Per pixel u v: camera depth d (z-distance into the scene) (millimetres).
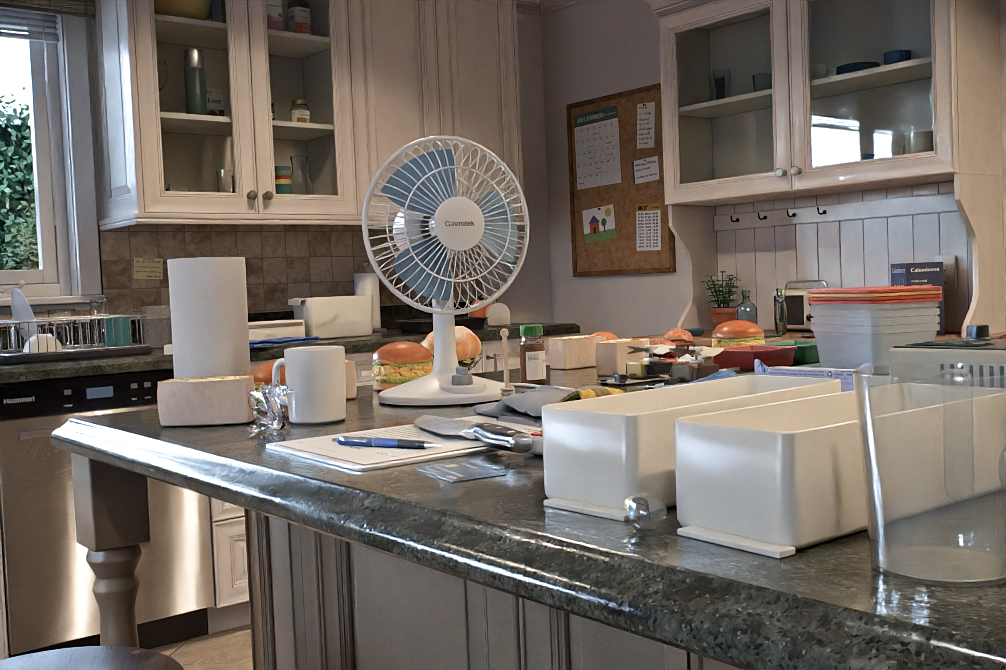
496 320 4151
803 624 542
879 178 3285
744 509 665
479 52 4233
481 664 1254
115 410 3026
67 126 3534
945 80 3106
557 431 808
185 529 3164
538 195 4907
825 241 3776
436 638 1310
